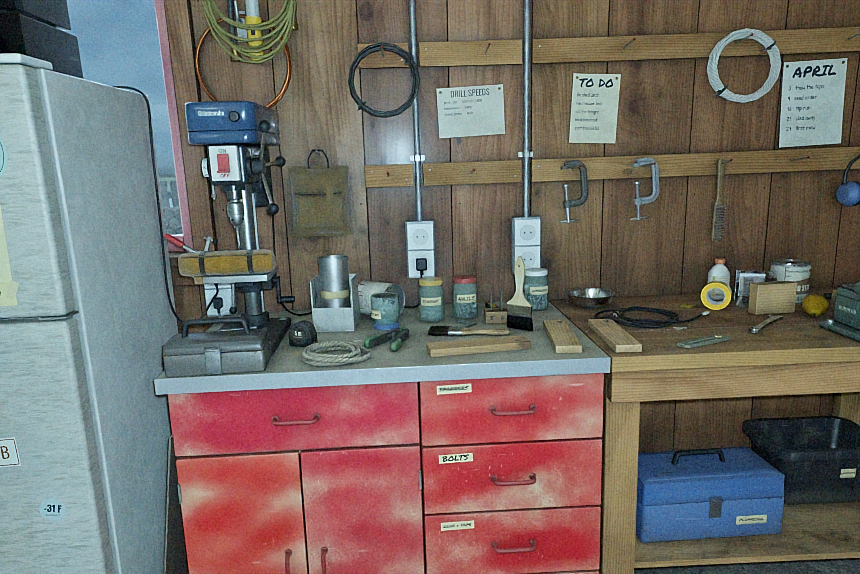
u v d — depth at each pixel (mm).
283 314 2096
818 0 2027
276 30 1848
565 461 1631
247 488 1603
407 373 1533
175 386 1511
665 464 1943
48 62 1383
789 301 1901
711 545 1863
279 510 1620
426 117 2041
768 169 2111
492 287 2172
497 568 1688
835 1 2030
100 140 1592
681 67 2048
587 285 2187
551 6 1990
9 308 1377
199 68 1976
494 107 2042
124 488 1643
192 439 1567
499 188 2101
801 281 2007
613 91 2051
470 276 1965
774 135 2110
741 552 1829
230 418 1561
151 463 1820
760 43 1981
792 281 2010
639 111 2071
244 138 1600
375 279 2145
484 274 2161
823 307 1833
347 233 2058
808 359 1579
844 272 2223
